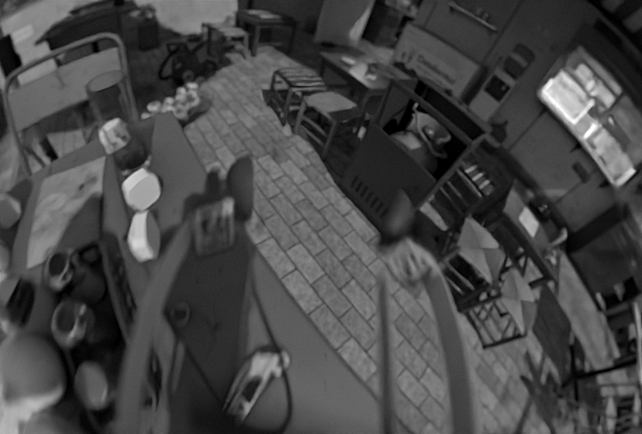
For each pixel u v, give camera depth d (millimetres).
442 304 92
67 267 137
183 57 1423
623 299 1358
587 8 829
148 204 275
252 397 192
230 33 1829
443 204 1642
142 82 1542
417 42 2263
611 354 1369
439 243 1413
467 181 1380
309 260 1113
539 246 1042
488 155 2520
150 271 237
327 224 1254
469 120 942
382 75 1634
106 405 132
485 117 2282
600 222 1637
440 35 2406
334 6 2597
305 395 215
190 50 1413
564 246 2094
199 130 1381
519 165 2469
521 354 1108
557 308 1450
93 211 237
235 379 201
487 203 1873
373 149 1077
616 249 1367
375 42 3891
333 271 1115
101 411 131
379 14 3455
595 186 1693
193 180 322
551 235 1160
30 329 104
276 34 2913
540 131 2059
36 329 111
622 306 1439
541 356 1132
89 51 1517
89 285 169
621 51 772
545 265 981
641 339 544
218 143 1361
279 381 217
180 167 328
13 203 165
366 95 1469
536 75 1777
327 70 2440
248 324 243
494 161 2492
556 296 1530
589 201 1816
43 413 70
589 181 1745
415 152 999
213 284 255
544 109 1898
